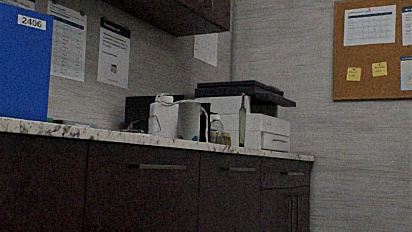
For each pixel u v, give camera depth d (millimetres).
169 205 1609
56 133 1149
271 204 2431
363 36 2980
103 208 1321
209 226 1853
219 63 3217
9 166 1059
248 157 2190
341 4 3063
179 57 2771
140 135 1438
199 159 1792
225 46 3300
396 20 2906
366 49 2964
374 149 2894
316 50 3116
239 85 2608
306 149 3076
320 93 3074
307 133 3084
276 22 3262
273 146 2636
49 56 1282
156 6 2228
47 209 1150
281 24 3244
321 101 3066
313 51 3125
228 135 2336
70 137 1188
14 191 1070
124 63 2325
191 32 2634
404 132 2832
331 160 2999
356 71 2974
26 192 1097
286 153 2581
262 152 2284
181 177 1678
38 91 1257
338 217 2946
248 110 2577
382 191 2851
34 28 1258
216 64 3169
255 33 3323
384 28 2930
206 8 2341
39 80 1260
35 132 1094
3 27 1205
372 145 2902
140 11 2310
